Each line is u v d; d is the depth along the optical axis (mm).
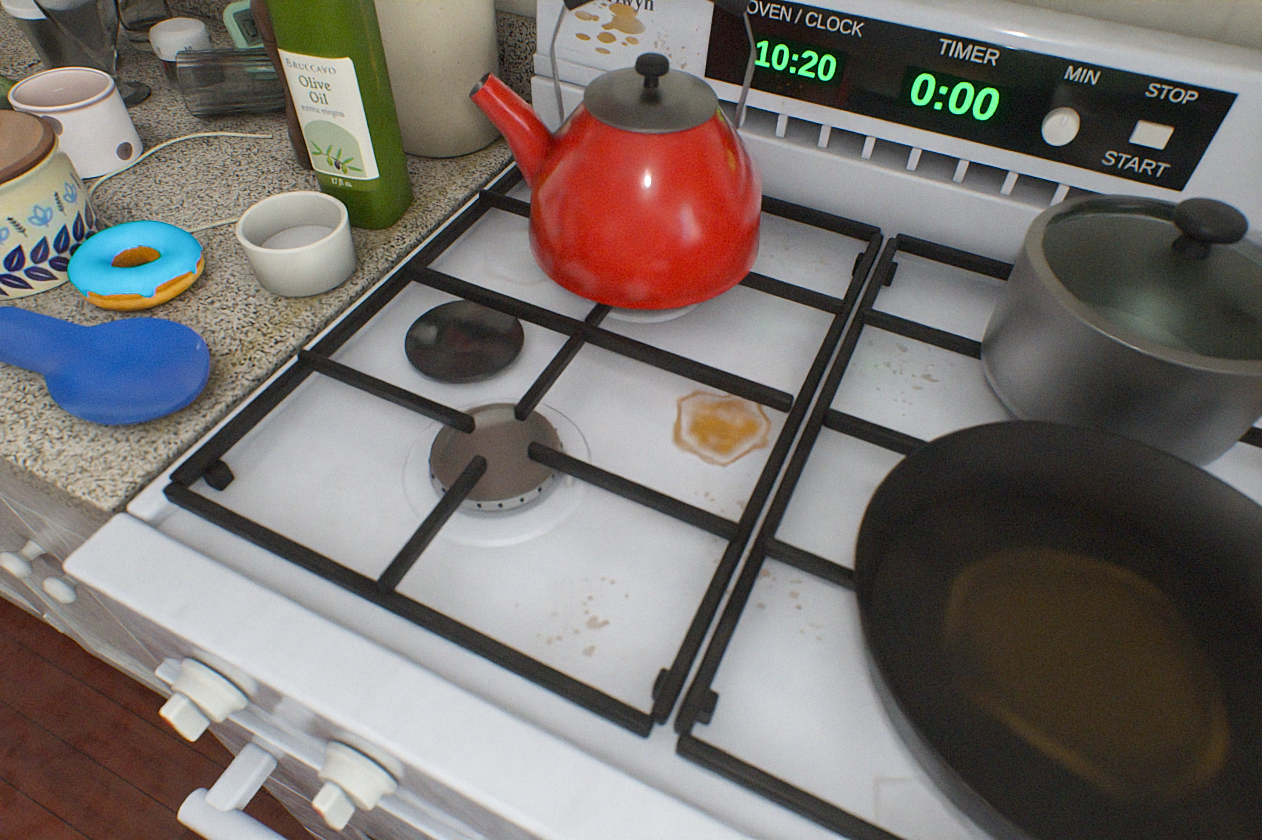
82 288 624
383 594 458
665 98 568
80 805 1232
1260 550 440
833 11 644
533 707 448
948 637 432
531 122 591
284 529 523
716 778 425
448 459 551
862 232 722
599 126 567
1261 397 465
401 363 630
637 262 583
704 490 554
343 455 566
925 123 663
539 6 752
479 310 655
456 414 540
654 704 420
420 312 672
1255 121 568
